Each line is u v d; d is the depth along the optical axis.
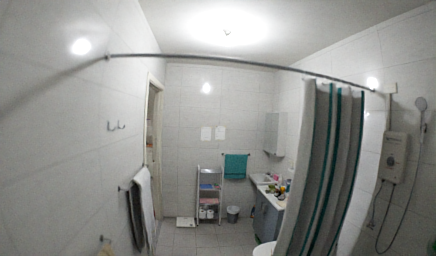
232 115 2.722
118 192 0.944
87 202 0.578
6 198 0.171
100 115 0.738
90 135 0.648
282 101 2.496
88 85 0.603
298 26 1.220
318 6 0.891
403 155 0.652
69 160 0.485
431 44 0.430
